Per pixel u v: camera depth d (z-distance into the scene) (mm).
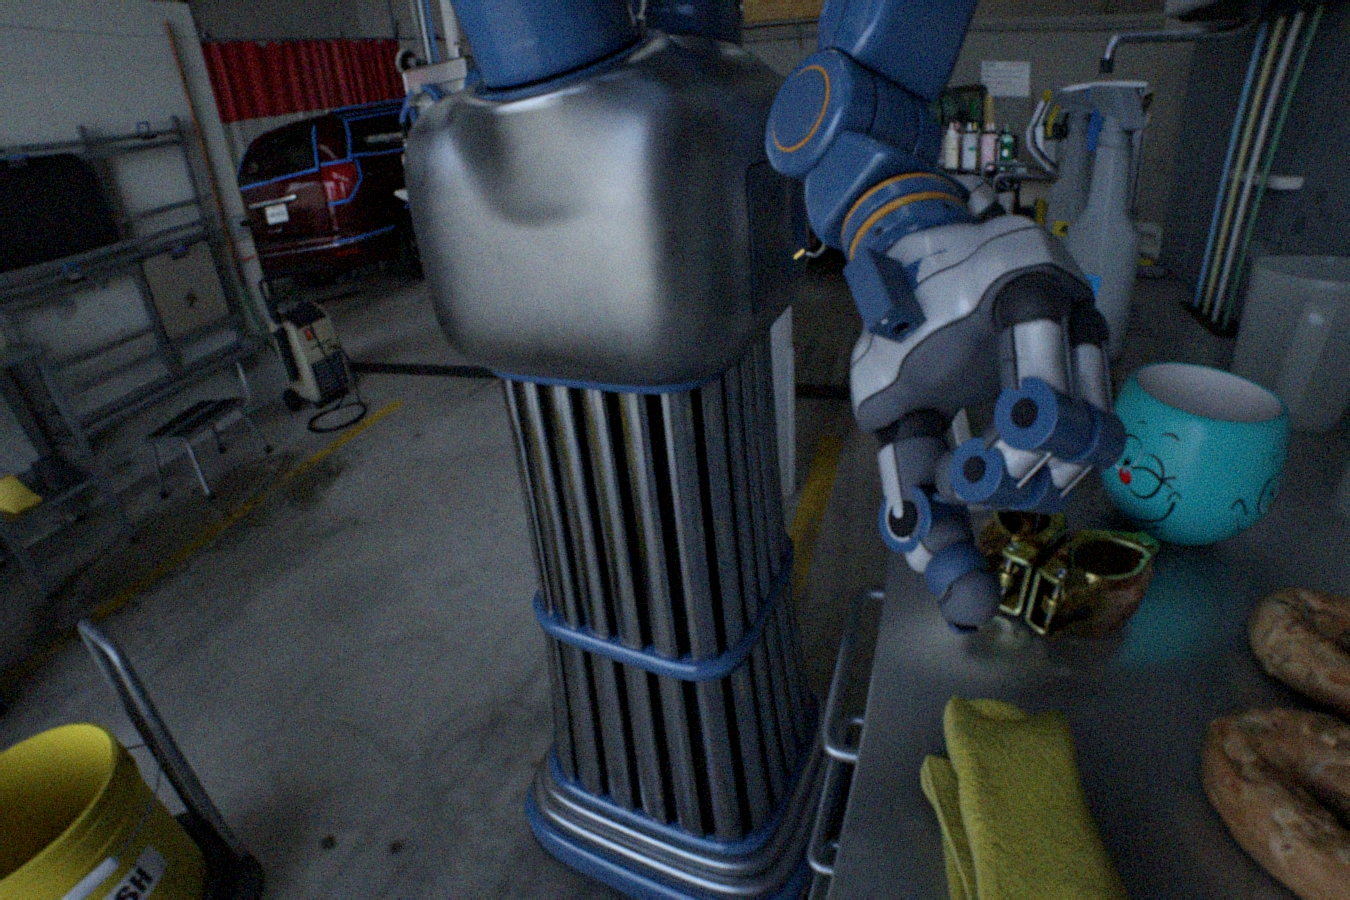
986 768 238
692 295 505
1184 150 903
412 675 1561
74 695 1523
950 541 224
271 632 1734
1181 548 384
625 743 881
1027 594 350
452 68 4024
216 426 3176
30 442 2262
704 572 695
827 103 277
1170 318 777
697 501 656
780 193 575
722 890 870
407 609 1792
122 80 2435
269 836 1151
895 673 338
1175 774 250
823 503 2051
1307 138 595
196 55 2726
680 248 486
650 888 928
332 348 3218
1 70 2053
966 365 219
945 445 244
